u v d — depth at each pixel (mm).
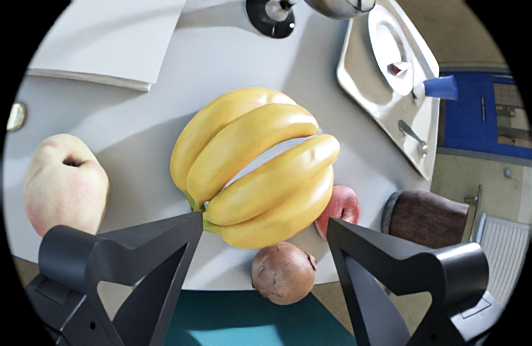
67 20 108
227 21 224
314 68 302
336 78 327
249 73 251
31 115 127
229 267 272
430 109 568
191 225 97
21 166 127
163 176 217
